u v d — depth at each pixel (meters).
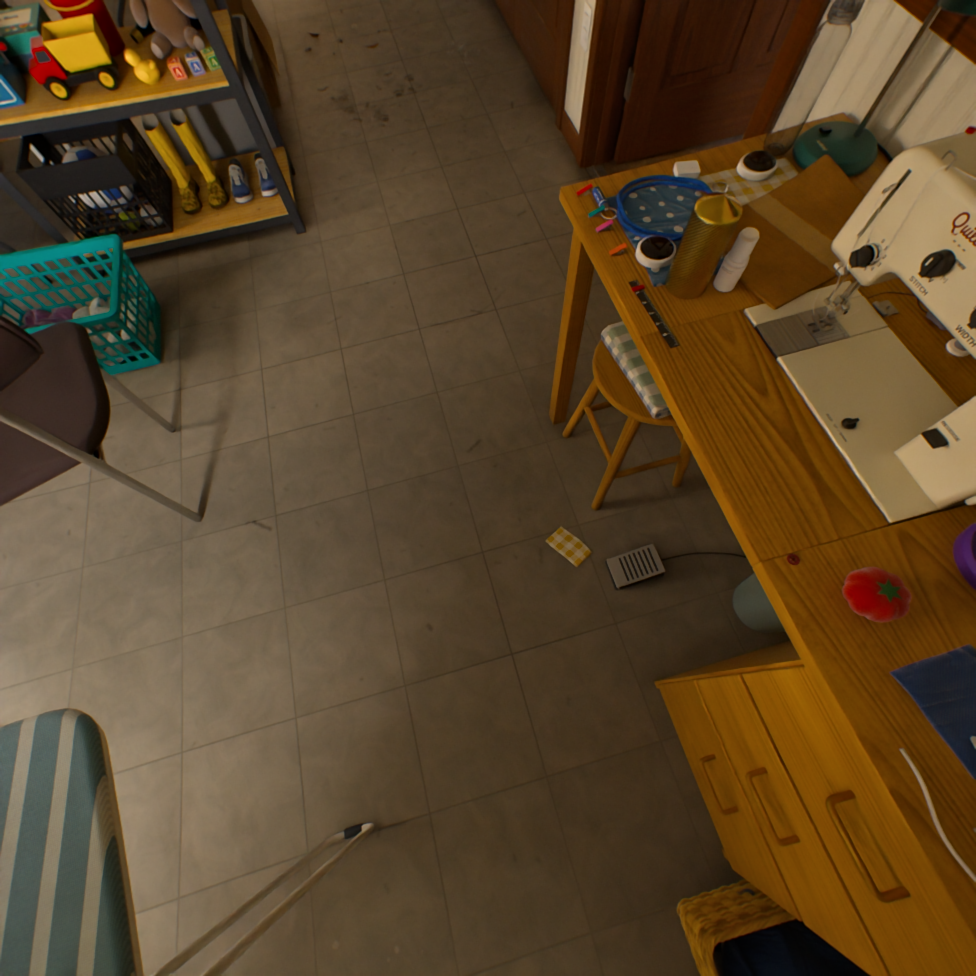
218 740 1.248
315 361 1.744
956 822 0.484
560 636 1.305
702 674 0.931
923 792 0.494
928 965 0.534
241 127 2.102
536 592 1.357
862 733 0.517
